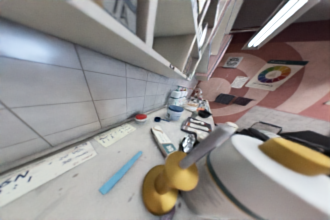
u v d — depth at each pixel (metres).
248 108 1.584
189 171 0.094
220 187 0.088
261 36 0.974
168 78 0.504
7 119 0.123
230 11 0.388
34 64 0.119
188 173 0.092
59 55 0.132
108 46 0.117
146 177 0.167
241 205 0.074
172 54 0.255
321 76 1.062
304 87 1.162
